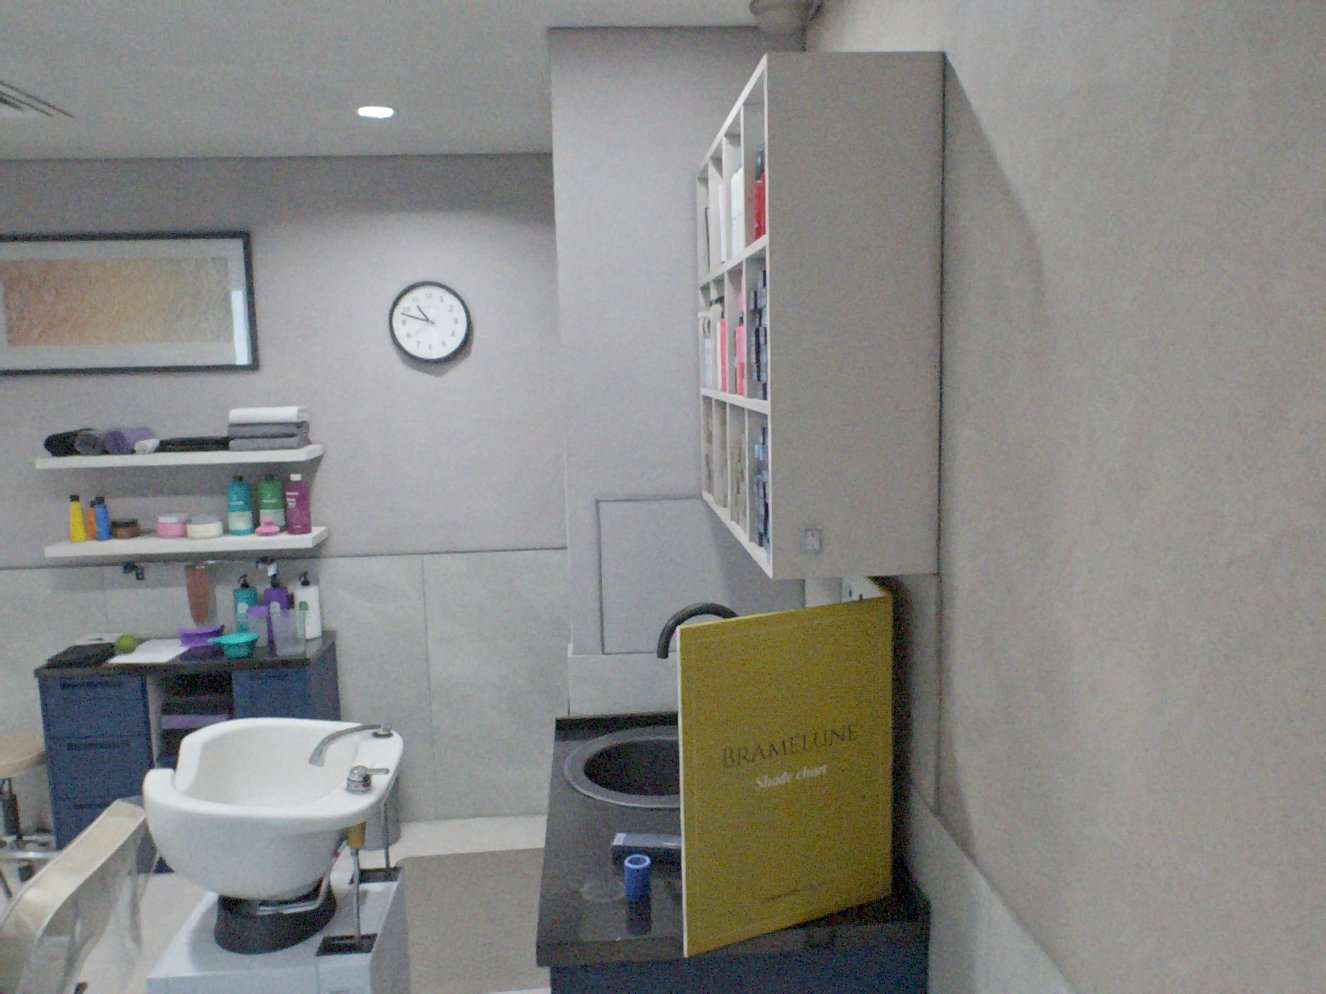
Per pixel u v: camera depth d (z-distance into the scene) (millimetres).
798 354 1574
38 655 4009
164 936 3395
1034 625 1287
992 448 1402
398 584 4070
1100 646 1121
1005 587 1374
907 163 1548
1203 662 931
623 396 2551
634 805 2159
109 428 3925
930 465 1611
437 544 4070
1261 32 823
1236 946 897
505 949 3254
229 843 2046
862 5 1963
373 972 2190
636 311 2527
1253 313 845
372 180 3874
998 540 1393
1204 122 902
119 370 3877
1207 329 908
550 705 4178
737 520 2043
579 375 2537
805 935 1692
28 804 4082
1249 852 874
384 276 3923
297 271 3898
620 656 2627
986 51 1377
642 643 2627
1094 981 1161
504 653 4136
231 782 2451
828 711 1679
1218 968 924
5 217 3801
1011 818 1381
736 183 1926
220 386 3934
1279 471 819
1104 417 1095
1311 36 767
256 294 3899
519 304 3971
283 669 3702
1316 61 763
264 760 2504
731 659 1587
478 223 3921
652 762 2553
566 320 2518
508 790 4212
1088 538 1139
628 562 2597
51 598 3984
